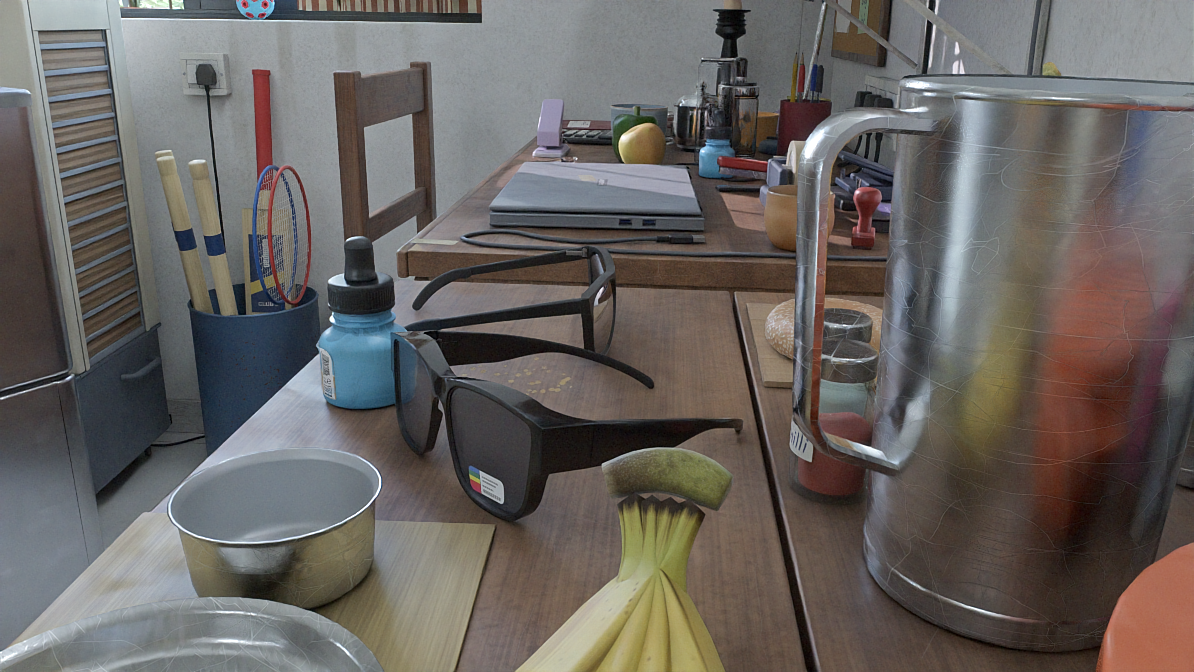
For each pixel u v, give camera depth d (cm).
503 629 34.0
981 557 32.5
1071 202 27.9
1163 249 28.0
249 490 38.9
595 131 174.4
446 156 203.7
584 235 96.7
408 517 41.6
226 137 205.8
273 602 32.3
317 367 59.2
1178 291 28.7
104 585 35.8
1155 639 19.1
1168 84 35.0
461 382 42.0
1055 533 31.4
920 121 30.2
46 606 148.0
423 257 89.2
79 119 176.6
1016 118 28.1
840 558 38.9
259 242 204.4
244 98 202.8
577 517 41.8
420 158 183.8
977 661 32.7
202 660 31.6
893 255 33.9
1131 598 20.7
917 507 33.9
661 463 31.3
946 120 29.9
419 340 47.2
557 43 194.8
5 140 130.4
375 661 29.4
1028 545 31.7
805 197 31.2
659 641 26.8
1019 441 30.7
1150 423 30.2
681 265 87.6
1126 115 26.8
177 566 37.2
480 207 110.1
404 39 196.7
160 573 36.7
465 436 42.7
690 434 44.0
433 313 70.4
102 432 186.5
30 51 160.5
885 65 145.3
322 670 31.0
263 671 31.1
